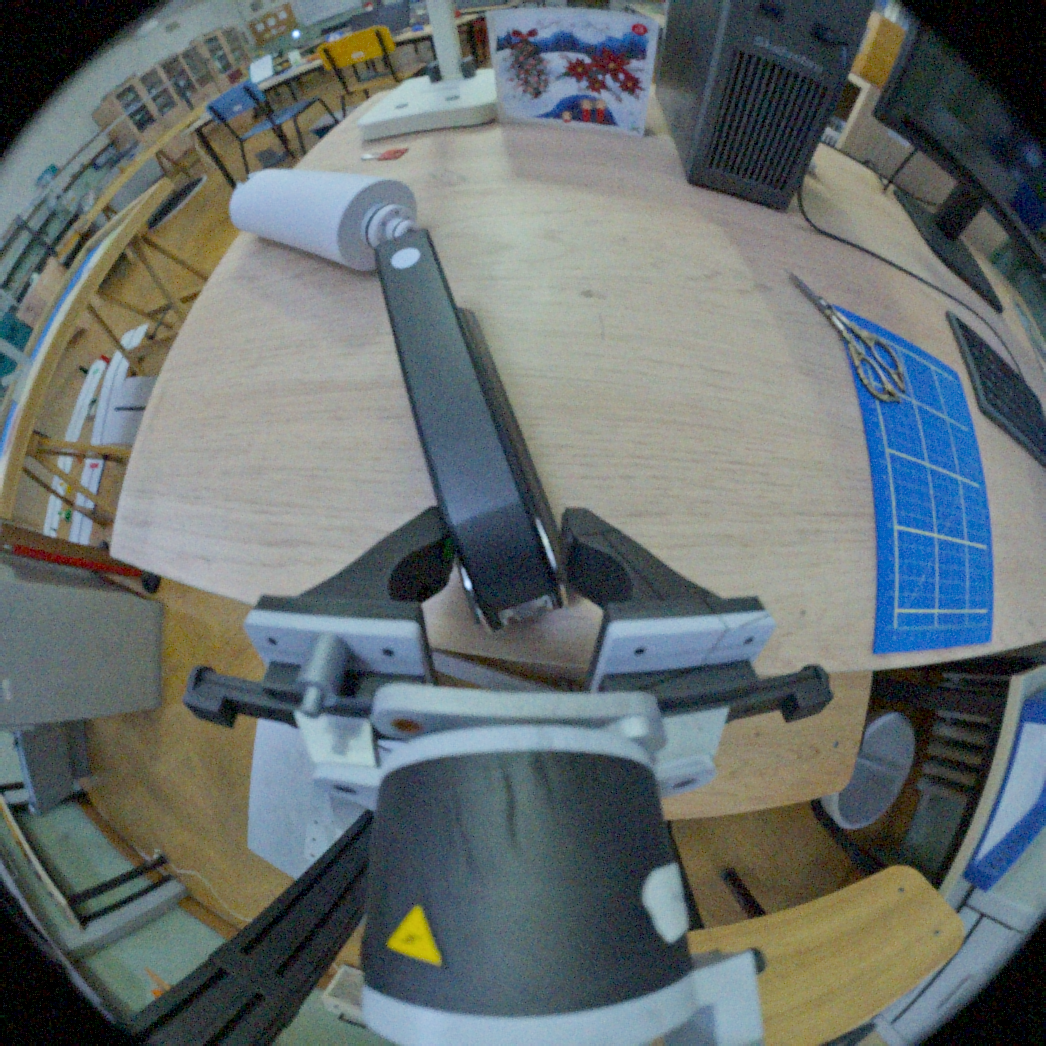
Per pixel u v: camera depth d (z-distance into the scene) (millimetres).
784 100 113
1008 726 157
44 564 642
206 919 633
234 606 943
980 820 132
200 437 205
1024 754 128
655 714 68
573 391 195
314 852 383
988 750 187
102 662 651
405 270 138
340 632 76
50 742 564
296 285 225
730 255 213
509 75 201
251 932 130
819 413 189
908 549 168
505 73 199
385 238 187
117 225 514
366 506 189
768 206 228
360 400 201
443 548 131
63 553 650
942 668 589
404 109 244
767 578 174
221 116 704
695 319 202
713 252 214
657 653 85
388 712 63
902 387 183
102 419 1116
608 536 132
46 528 1070
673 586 109
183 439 206
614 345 200
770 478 183
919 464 177
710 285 207
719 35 79
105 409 1114
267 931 145
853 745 406
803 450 185
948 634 155
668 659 86
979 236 236
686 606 88
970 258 220
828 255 216
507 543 125
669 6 115
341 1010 458
